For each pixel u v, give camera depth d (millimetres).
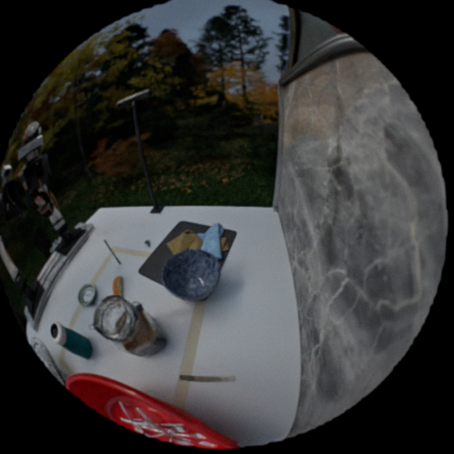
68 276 419
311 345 210
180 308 372
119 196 2778
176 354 266
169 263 399
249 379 209
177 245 532
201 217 704
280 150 551
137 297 392
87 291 374
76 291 371
